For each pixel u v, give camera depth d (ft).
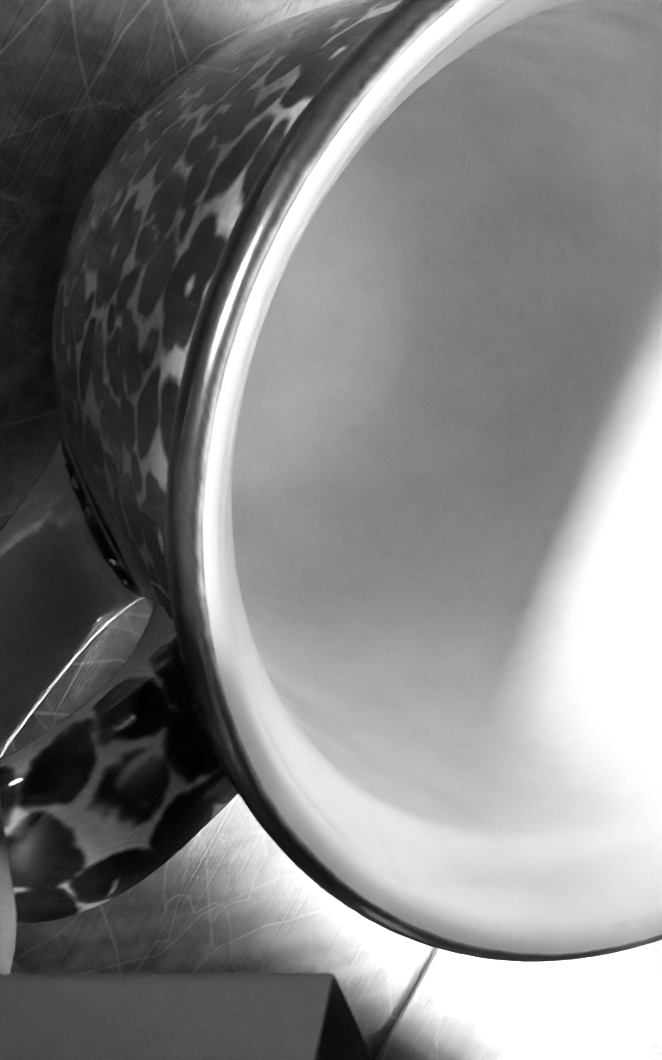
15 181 0.588
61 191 0.597
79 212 0.524
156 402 0.397
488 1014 0.749
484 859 0.448
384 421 0.665
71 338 0.492
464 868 0.441
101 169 0.521
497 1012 0.745
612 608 0.571
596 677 0.548
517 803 0.486
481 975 0.763
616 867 0.467
